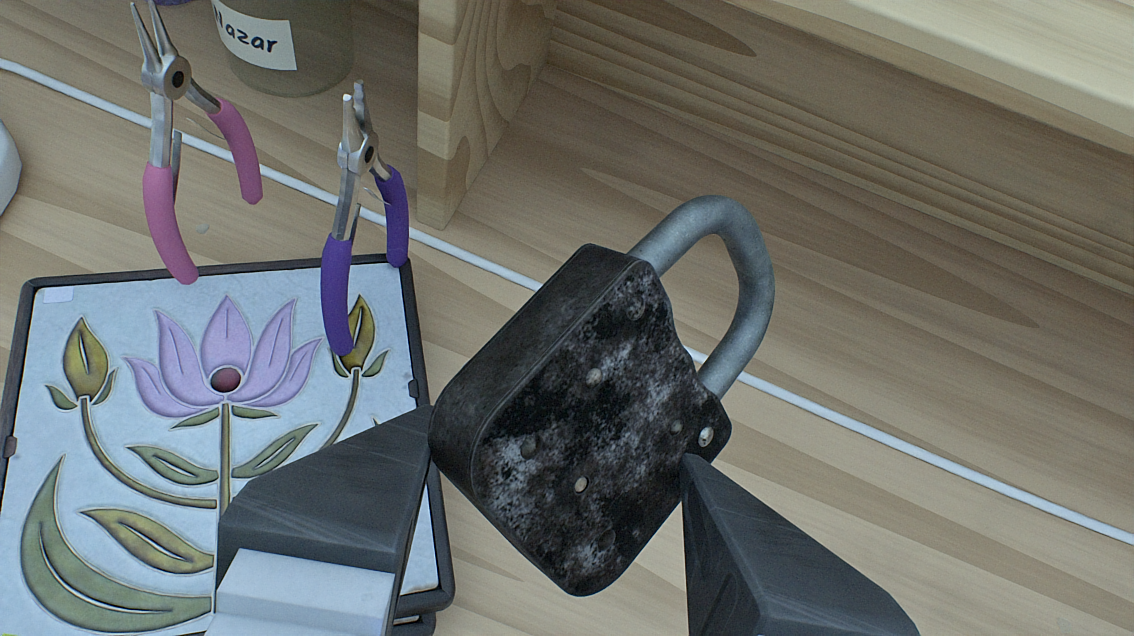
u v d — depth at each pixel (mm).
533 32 413
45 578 261
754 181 456
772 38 411
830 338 403
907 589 337
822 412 373
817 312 411
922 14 219
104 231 365
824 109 434
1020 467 380
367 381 320
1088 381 417
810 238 439
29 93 401
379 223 391
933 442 380
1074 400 409
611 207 427
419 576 282
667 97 466
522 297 385
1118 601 351
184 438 295
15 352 301
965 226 461
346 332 304
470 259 387
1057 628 339
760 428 368
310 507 114
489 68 358
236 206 385
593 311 143
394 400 318
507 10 349
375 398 317
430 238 389
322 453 133
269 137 413
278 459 296
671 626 312
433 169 360
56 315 313
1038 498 367
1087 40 226
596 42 454
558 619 306
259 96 427
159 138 266
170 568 270
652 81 461
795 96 434
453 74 311
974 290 439
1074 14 233
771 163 467
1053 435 394
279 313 330
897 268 438
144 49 244
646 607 314
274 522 109
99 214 370
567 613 308
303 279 341
